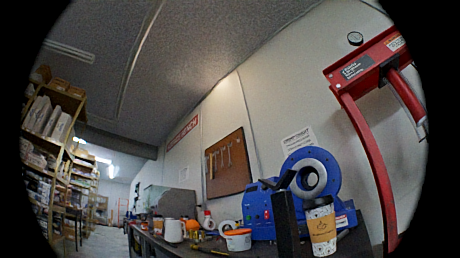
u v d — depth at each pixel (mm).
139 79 1757
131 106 2192
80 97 1286
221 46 1525
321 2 883
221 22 1252
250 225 578
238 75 1650
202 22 1231
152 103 2223
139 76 1713
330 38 818
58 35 657
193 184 1781
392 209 211
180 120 2724
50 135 902
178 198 1431
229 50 1582
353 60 432
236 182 1216
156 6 939
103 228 4167
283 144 1001
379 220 360
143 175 4465
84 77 1409
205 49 1541
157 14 997
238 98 1564
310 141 844
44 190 613
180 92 2112
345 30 697
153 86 1921
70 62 1091
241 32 1373
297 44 1093
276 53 1285
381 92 492
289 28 1210
